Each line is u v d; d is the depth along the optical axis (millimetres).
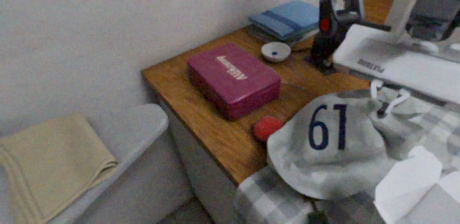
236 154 460
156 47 687
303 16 751
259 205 383
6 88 523
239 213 435
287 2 919
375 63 358
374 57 361
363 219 358
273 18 750
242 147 470
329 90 573
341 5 1167
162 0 623
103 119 558
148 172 979
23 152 496
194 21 716
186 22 701
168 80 649
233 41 779
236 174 429
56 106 609
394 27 1843
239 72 547
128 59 656
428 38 318
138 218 1122
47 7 488
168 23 669
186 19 696
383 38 361
